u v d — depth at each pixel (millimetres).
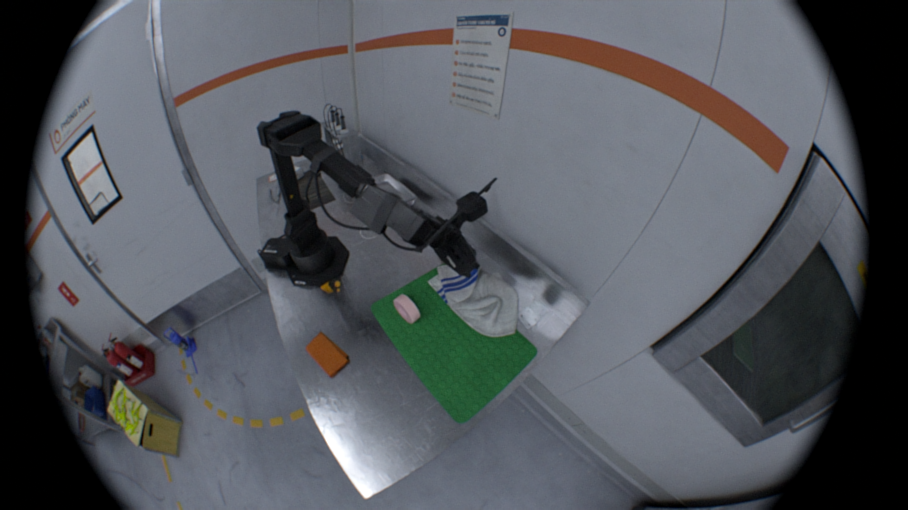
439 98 711
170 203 708
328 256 625
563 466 801
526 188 609
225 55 571
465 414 395
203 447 533
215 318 1234
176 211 757
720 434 204
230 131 826
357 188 357
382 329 529
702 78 170
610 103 339
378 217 364
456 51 554
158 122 464
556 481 738
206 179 845
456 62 577
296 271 613
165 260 781
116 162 318
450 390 433
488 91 551
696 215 278
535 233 649
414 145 954
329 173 356
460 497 713
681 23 142
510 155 603
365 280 629
